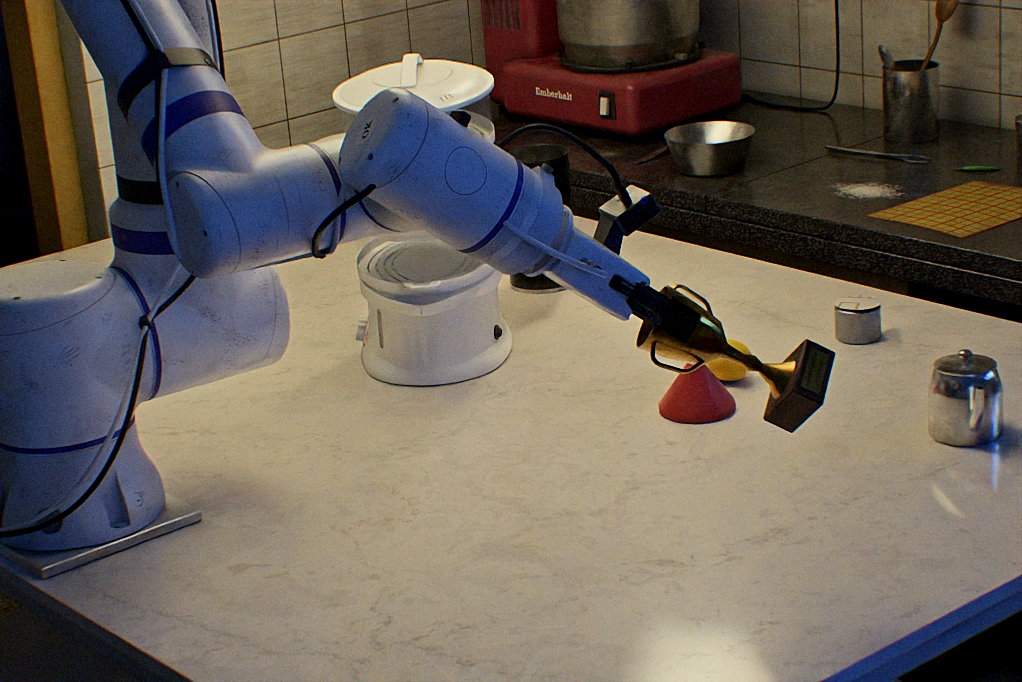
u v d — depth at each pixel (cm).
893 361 272.9
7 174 697.3
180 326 236.1
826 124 380.3
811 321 289.9
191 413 274.9
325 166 194.8
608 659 202.9
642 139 380.5
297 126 392.3
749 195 340.6
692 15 381.5
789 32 398.6
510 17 397.1
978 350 274.3
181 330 236.2
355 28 396.6
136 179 234.1
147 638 214.7
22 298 227.2
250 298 240.7
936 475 237.8
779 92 404.7
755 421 257.2
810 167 353.7
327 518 239.6
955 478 236.7
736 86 388.7
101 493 234.9
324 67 393.7
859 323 278.7
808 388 203.7
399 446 258.5
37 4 360.0
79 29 202.7
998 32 363.1
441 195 187.6
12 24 364.1
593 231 338.7
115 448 223.7
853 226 320.4
